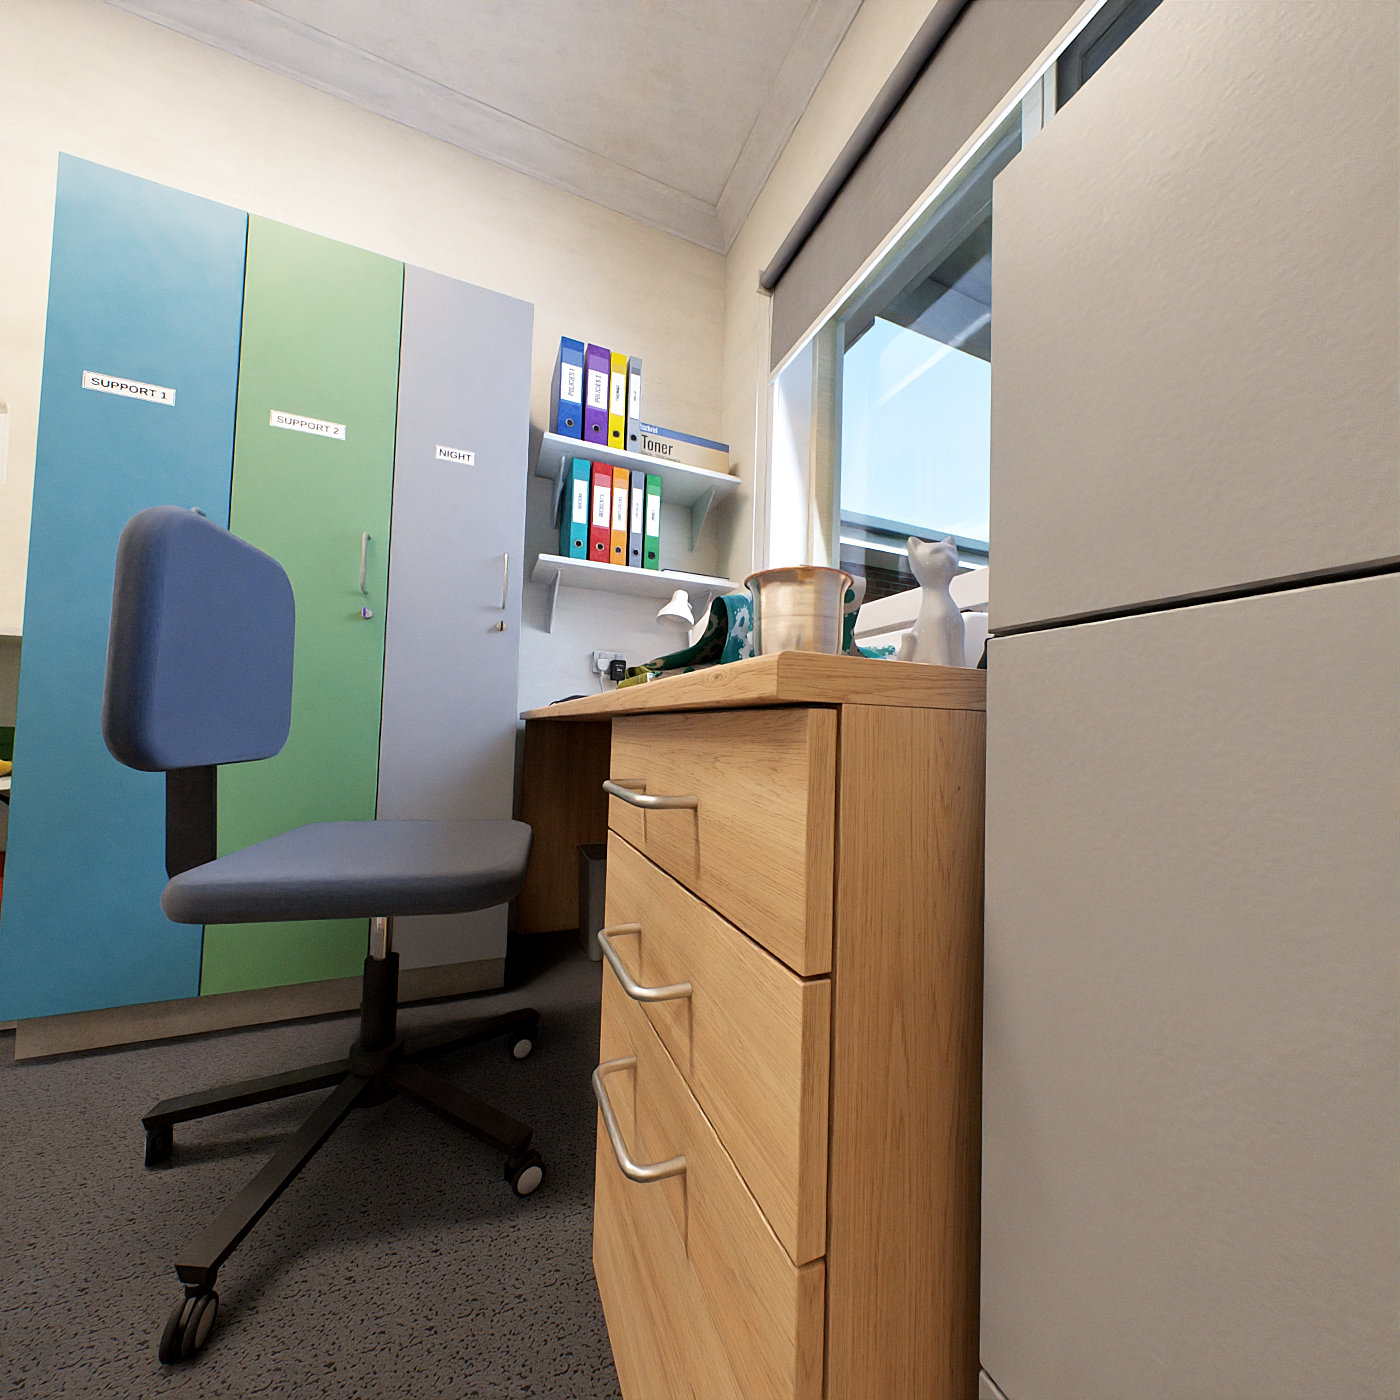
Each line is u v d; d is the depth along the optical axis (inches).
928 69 44.66
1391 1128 5.63
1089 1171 8.29
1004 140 48.97
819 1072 10.46
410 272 50.28
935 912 11.62
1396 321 5.82
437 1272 25.99
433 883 27.72
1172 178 7.82
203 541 29.55
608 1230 22.43
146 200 43.01
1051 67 40.68
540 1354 22.73
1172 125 7.85
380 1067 33.47
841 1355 10.44
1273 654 6.61
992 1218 9.74
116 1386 21.22
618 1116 21.76
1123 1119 7.89
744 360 76.57
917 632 15.55
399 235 66.50
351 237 64.49
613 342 76.83
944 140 42.43
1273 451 6.69
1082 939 8.52
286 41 60.96
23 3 53.86
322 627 46.98
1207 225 7.41
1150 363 7.98
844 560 222.60
